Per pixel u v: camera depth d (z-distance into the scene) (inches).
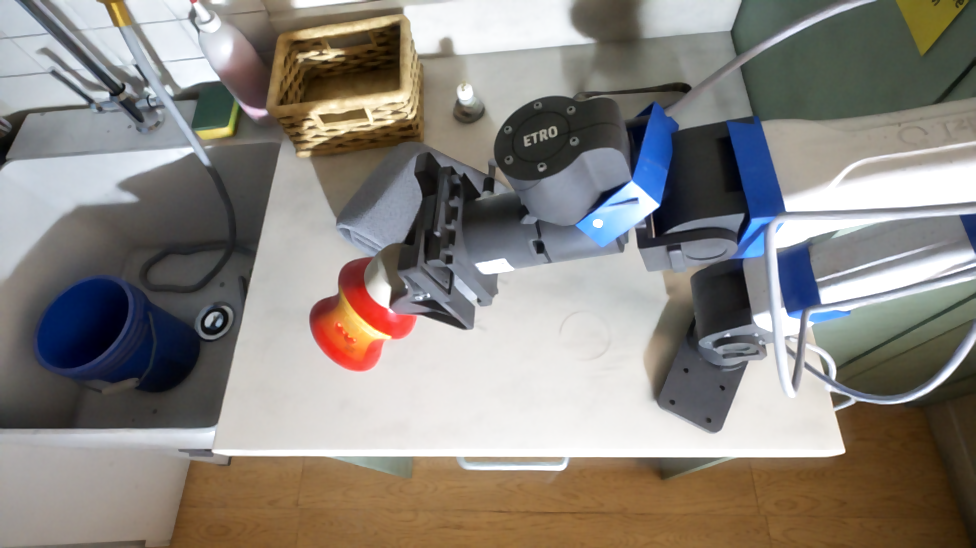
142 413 40.95
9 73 36.45
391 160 28.28
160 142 36.47
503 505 54.64
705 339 19.26
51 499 43.30
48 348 35.70
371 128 29.60
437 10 30.74
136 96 35.10
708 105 29.56
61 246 41.39
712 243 12.21
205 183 39.37
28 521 41.33
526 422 23.30
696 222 11.84
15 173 38.10
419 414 24.05
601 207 11.99
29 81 37.11
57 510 43.78
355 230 26.59
